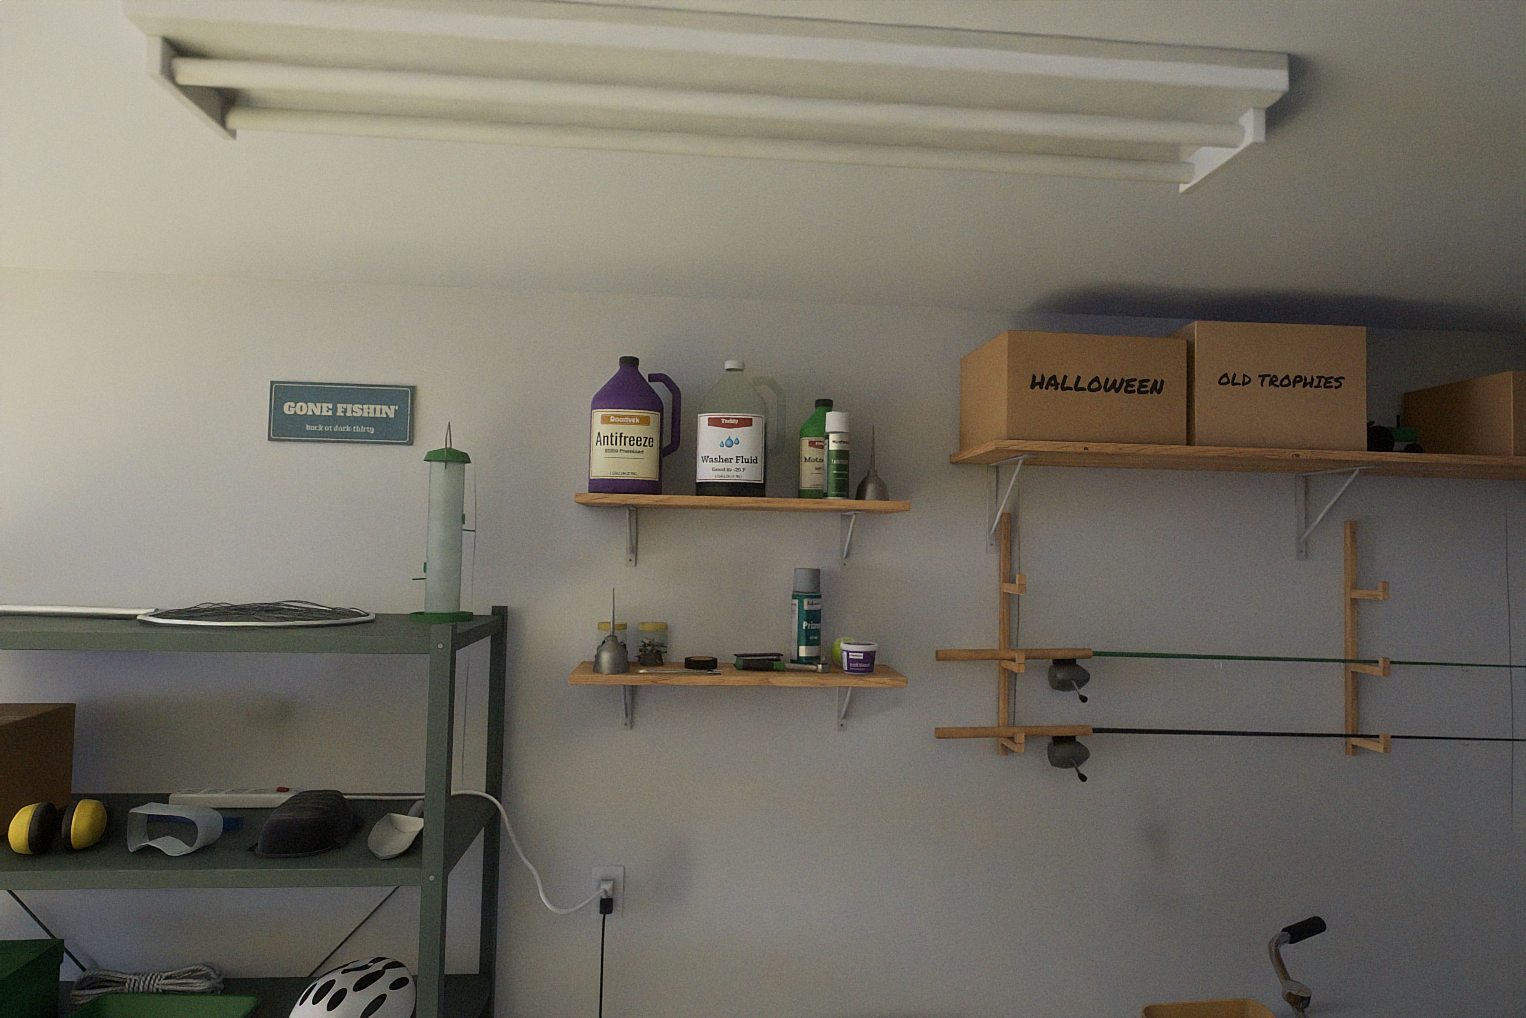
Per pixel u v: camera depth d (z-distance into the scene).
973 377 1.887
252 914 1.827
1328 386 1.766
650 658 1.850
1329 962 2.015
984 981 1.947
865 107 0.960
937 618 1.972
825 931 1.923
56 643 1.394
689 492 1.938
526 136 1.030
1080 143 1.082
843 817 1.936
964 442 1.933
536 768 1.886
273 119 1.006
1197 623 2.022
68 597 1.823
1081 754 1.901
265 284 1.881
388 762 1.862
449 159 1.270
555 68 0.936
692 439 1.943
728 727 1.924
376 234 1.592
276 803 1.716
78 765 1.811
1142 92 0.959
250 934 1.825
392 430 1.881
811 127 1.056
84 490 1.834
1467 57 0.956
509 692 1.888
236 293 1.875
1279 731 2.027
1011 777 1.971
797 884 1.922
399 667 1.872
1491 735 2.070
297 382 1.869
